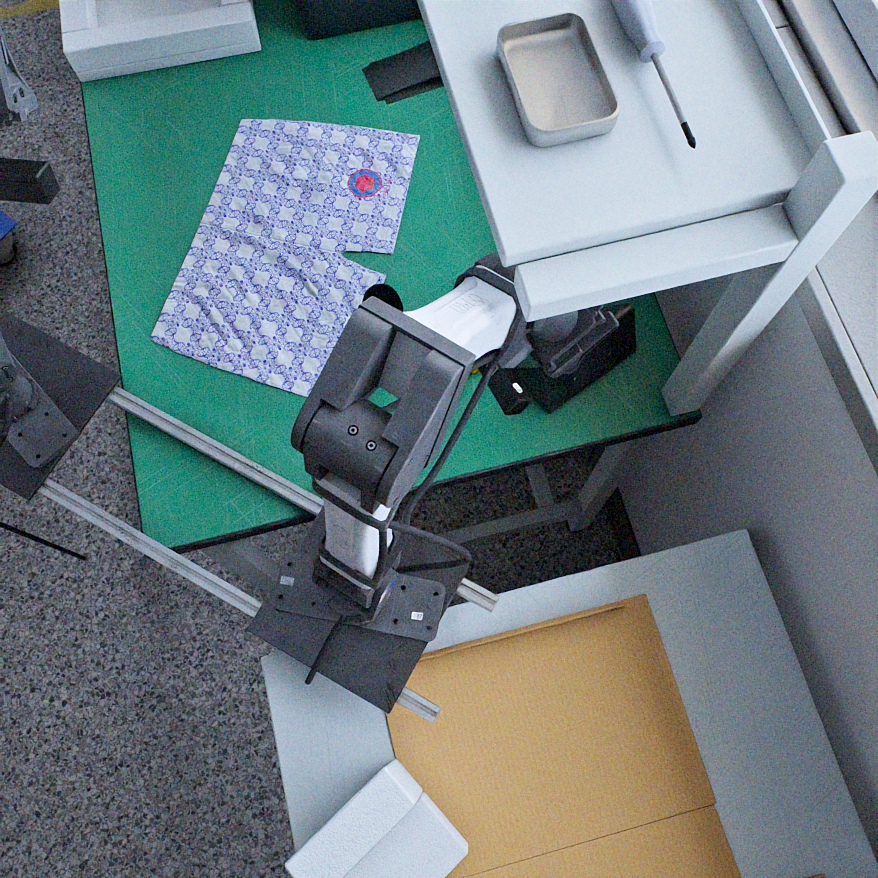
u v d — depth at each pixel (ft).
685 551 3.328
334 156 3.784
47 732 5.426
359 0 3.869
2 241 6.368
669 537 4.701
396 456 1.810
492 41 2.253
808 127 2.101
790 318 2.801
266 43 4.024
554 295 2.042
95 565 5.802
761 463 3.294
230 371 3.423
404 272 3.586
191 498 3.246
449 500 5.947
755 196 2.081
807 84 2.812
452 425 3.344
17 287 6.563
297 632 2.983
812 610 3.169
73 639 5.629
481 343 2.152
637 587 3.280
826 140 1.899
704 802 3.004
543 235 2.043
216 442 3.253
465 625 3.234
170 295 3.546
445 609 3.009
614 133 2.147
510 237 2.042
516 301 2.234
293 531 5.877
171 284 3.573
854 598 2.836
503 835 2.971
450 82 2.207
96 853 5.181
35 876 5.138
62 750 5.388
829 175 1.904
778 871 2.935
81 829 5.228
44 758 5.372
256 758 5.365
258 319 3.495
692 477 4.100
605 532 5.861
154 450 3.315
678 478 4.307
